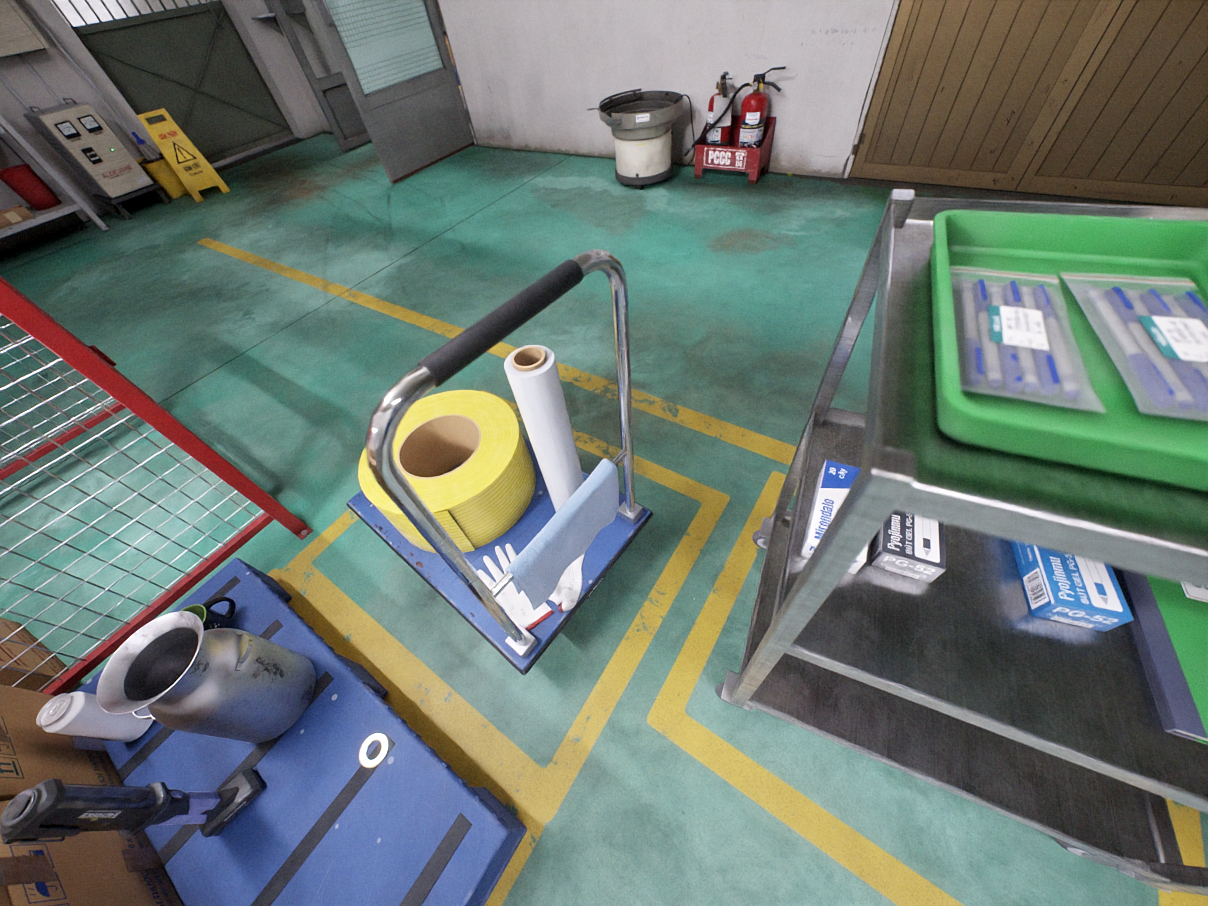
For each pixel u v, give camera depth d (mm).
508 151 3679
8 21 3064
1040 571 553
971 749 747
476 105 3623
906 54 2110
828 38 2212
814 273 1968
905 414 344
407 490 452
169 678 787
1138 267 421
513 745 940
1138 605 536
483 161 3583
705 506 1262
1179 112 1801
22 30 3120
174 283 2724
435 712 998
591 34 2794
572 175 3133
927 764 741
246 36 4241
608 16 2675
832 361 692
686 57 2597
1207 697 472
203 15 4075
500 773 910
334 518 1391
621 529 1076
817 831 799
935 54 2060
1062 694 500
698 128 2821
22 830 535
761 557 1145
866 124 2358
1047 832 667
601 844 821
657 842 814
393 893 705
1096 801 689
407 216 2994
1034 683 510
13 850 620
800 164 2646
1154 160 1918
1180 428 304
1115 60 1801
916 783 825
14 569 1409
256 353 2083
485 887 752
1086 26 1779
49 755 790
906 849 771
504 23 3047
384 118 3216
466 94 3605
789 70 2379
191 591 1280
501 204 2935
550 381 752
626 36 2694
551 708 976
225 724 759
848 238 2129
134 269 2951
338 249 2767
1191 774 446
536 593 801
